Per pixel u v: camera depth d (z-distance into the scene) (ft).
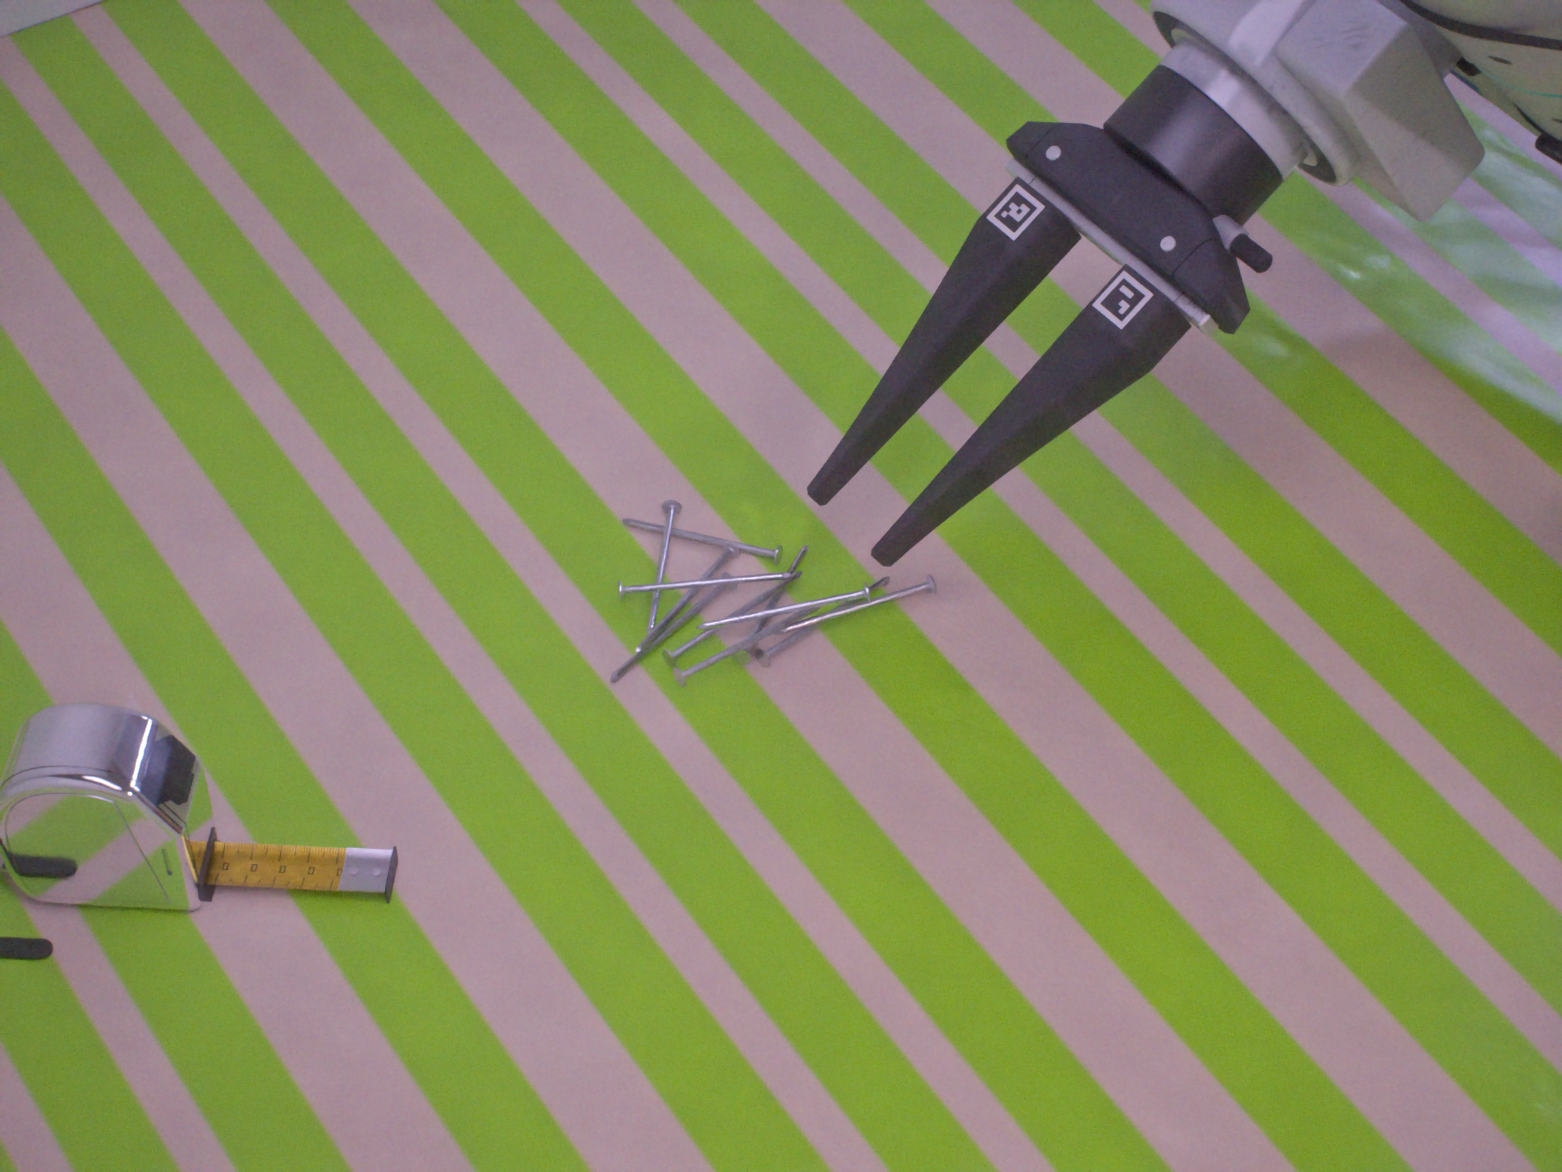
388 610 4.021
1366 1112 3.476
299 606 4.028
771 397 4.285
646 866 3.730
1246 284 4.433
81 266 4.494
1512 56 3.375
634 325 4.390
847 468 4.006
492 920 3.677
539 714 3.896
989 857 3.732
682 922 3.672
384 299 4.435
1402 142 3.819
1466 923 3.654
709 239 4.515
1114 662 3.943
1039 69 4.780
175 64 4.818
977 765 3.830
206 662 3.963
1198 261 3.818
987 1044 3.547
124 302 4.439
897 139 4.667
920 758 3.839
